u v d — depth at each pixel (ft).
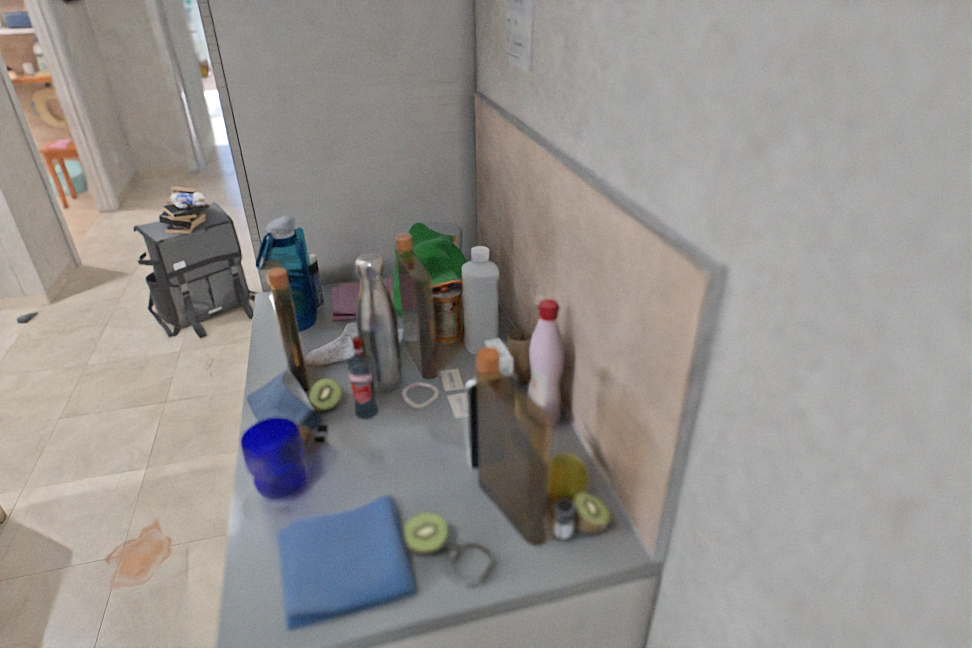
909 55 1.250
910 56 1.248
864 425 1.500
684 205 2.124
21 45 14.974
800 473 1.748
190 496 6.943
